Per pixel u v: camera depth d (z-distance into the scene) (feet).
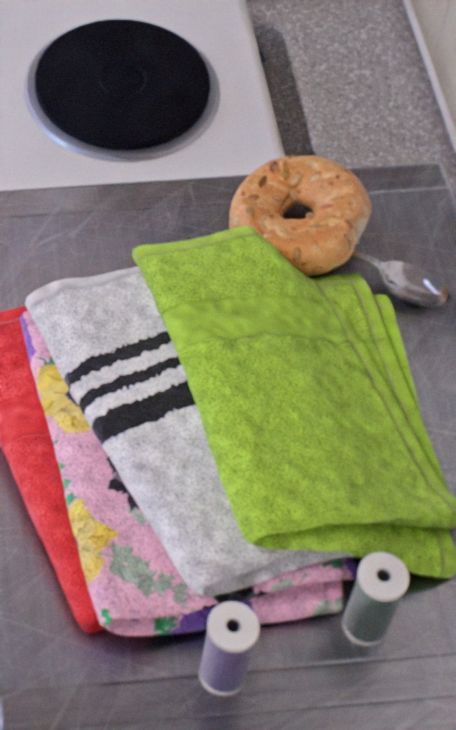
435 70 4.529
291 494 2.616
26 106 4.183
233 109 4.184
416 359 3.048
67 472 2.760
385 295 3.146
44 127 4.121
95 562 2.628
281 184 3.210
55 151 4.082
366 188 3.325
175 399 2.805
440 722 2.587
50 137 4.112
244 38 4.357
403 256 3.210
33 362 2.930
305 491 2.629
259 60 4.324
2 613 2.702
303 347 2.885
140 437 2.749
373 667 2.646
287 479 2.635
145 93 4.164
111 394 2.801
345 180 3.173
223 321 2.856
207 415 2.723
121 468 2.721
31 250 3.210
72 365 2.840
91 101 4.143
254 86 4.239
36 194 3.306
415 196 3.313
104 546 2.650
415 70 4.572
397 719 2.589
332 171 3.194
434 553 2.732
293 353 2.855
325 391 2.824
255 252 3.000
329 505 2.622
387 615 2.588
